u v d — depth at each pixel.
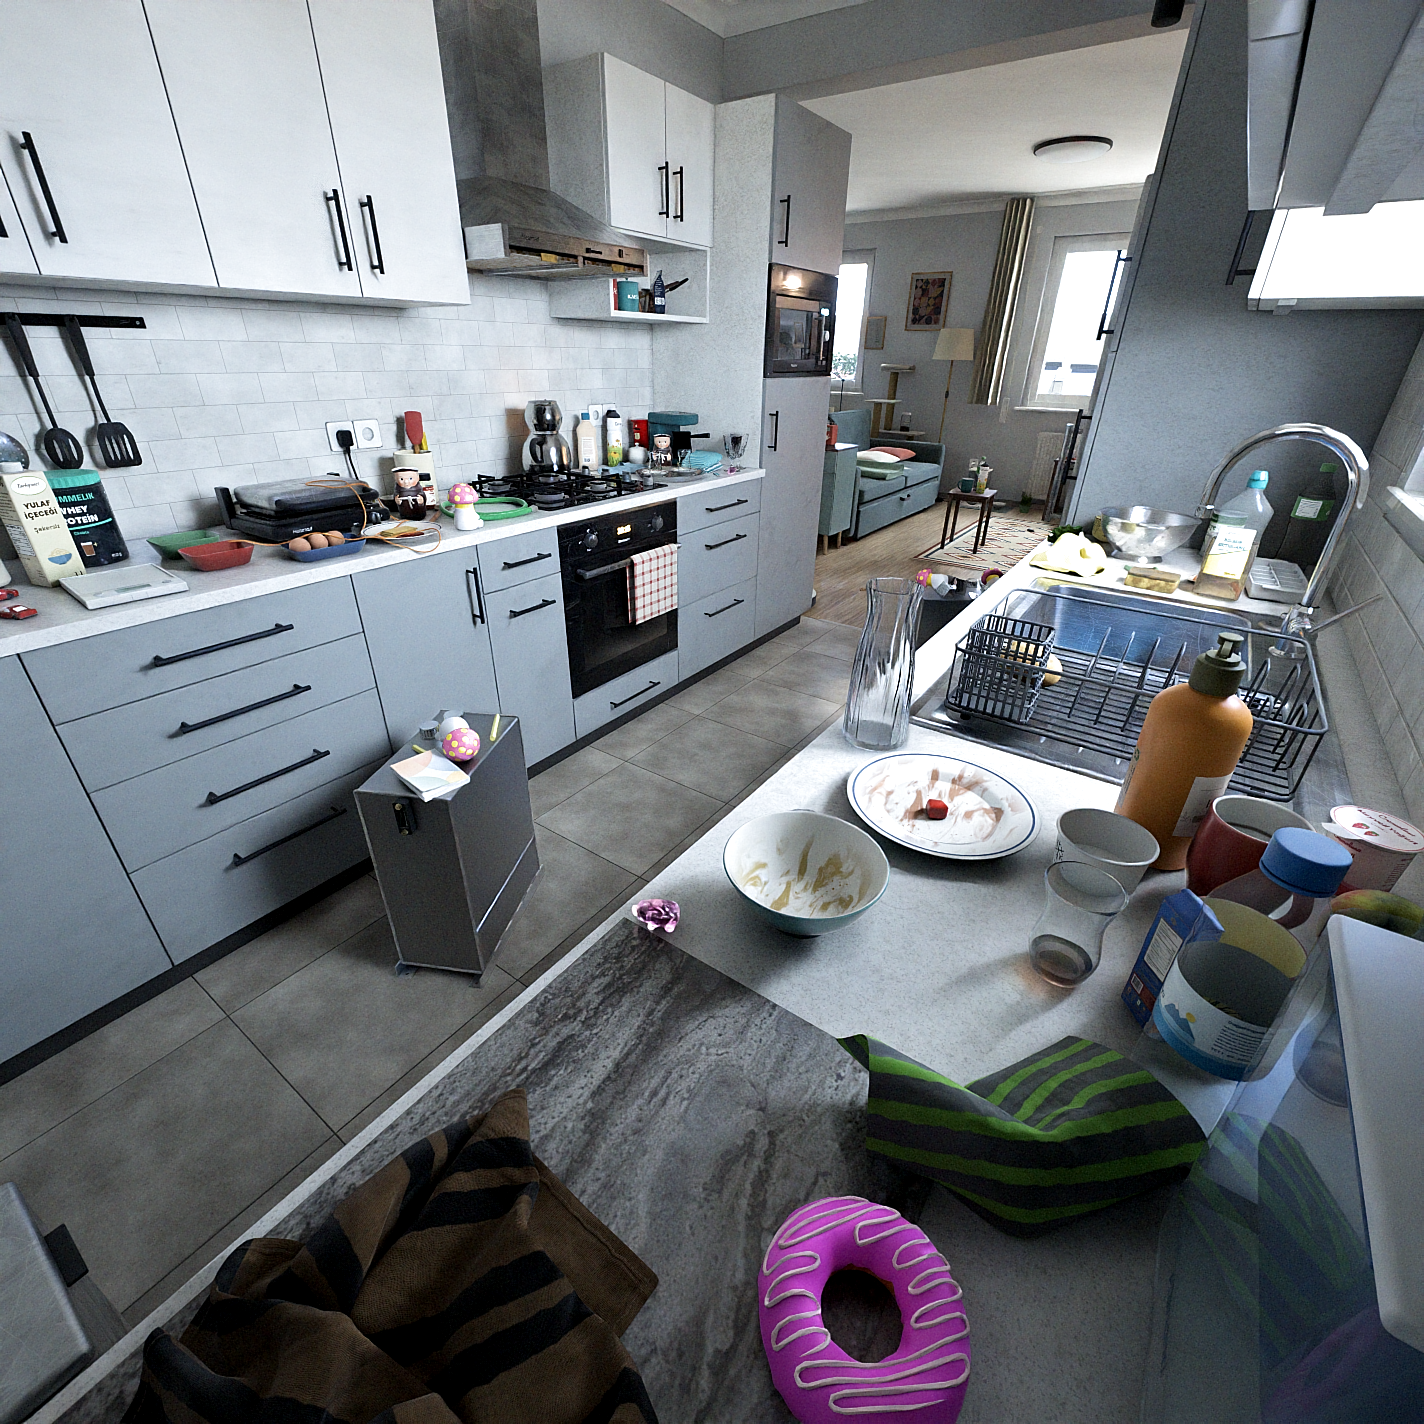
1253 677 1.070
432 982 1.625
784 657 3.398
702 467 2.788
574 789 2.349
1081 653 1.113
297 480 1.827
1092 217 5.750
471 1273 0.345
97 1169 1.242
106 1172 1.238
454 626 1.884
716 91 2.917
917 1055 0.485
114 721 1.309
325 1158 1.267
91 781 1.306
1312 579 1.095
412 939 1.600
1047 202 5.869
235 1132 1.306
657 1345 0.339
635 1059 0.477
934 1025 0.507
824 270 2.907
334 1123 1.325
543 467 2.430
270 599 1.478
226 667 1.444
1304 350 1.551
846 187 2.866
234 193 1.442
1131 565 1.653
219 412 1.795
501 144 1.972
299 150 1.513
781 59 2.770
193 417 1.753
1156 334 1.690
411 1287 0.349
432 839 1.442
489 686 2.046
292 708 1.582
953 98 3.715
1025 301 6.234
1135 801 0.658
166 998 1.571
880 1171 0.414
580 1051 0.482
